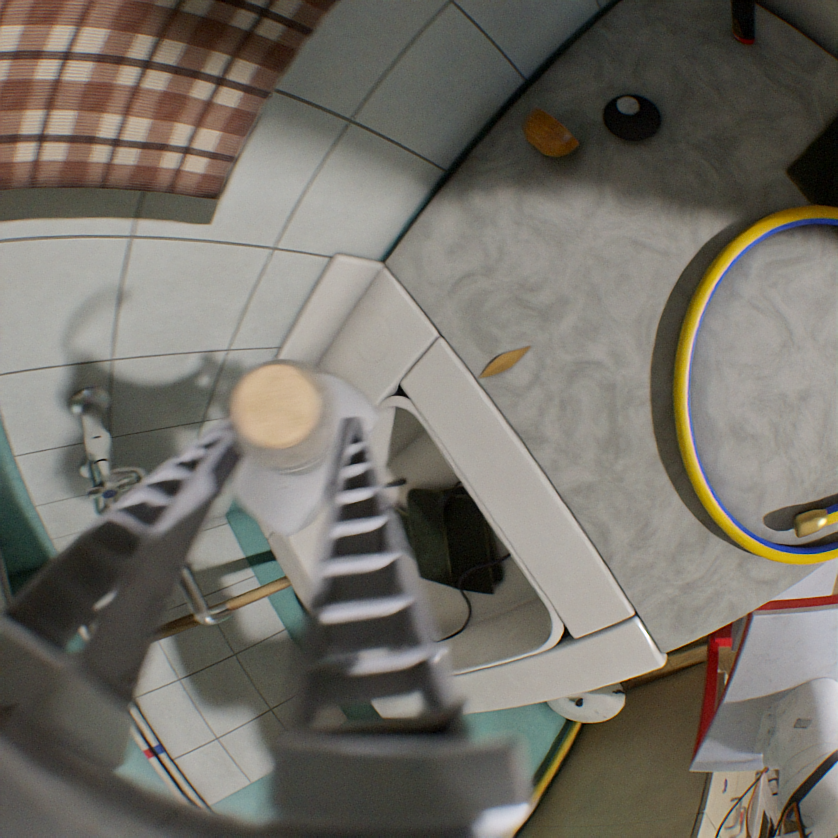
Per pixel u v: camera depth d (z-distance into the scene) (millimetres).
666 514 302
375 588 65
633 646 324
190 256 296
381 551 75
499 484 408
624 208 285
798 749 181
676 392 275
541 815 675
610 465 333
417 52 230
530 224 345
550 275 343
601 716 899
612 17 218
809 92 117
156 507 68
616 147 273
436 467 653
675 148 238
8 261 158
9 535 363
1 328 188
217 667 636
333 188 330
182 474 75
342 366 533
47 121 89
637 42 216
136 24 79
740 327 240
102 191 185
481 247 382
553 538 376
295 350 509
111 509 59
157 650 576
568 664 375
